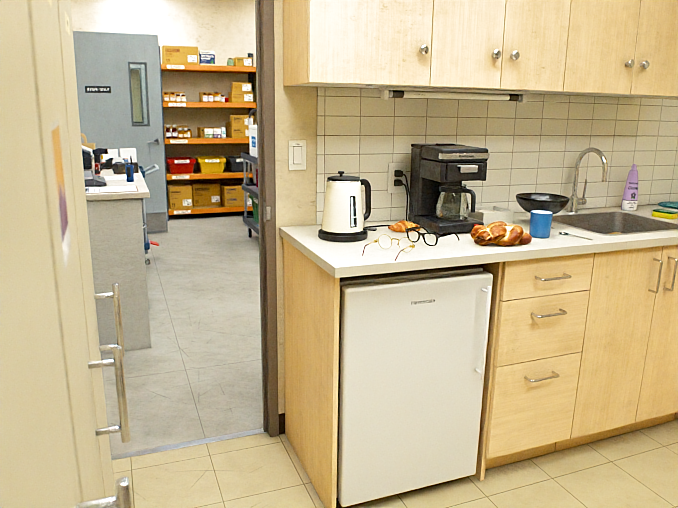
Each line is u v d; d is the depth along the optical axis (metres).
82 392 0.635
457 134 2.470
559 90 2.242
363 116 2.297
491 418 2.121
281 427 2.495
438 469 2.096
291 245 2.193
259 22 2.111
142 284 3.269
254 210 6.001
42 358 0.368
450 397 2.037
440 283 1.909
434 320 1.935
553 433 2.257
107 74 5.817
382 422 1.955
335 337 1.824
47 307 0.411
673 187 3.015
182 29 7.077
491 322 2.062
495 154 2.562
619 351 2.287
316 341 1.990
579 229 2.324
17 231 0.314
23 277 0.322
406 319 1.893
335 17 1.861
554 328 2.128
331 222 2.044
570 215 2.646
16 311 0.293
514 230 2.007
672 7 2.354
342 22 1.873
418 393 1.982
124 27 6.839
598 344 2.233
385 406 1.944
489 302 1.946
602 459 2.340
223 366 3.148
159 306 4.065
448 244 2.032
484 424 2.148
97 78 5.789
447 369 2.003
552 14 2.152
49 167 0.490
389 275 1.930
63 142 0.643
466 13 2.024
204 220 7.116
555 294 2.098
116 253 3.178
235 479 2.190
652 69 2.389
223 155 7.616
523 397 2.152
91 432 0.710
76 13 6.621
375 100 2.300
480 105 2.478
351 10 1.875
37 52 0.457
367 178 2.365
